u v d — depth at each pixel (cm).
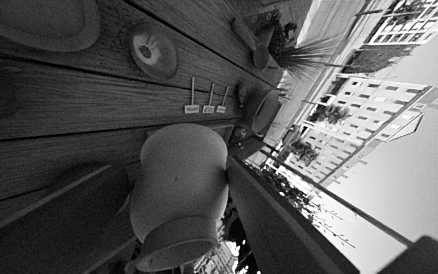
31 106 13.4
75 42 12.6
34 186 17.0
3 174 14.4
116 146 22.2
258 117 65.1
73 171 17.9
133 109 21.1
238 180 5.4
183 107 28.8
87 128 17.9
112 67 16.5
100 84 16.5
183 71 24.1
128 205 25.5
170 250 5.7
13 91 10.5
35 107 13.6
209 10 21.7
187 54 22.9
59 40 12.1
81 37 12.8
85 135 18.1
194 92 28.8
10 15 10.1
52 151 16.5
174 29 20.2
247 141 75.8
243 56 35.0
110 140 21.0
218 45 26.9
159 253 5.3
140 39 13.4
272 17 80.3
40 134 14.9
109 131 20.3
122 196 5.2
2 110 9.9
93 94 16.5
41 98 13.6
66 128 16.3
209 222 5.1
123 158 24.4
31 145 14.9
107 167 5.1
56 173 18.0
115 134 21.1
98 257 18.1
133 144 24.4
